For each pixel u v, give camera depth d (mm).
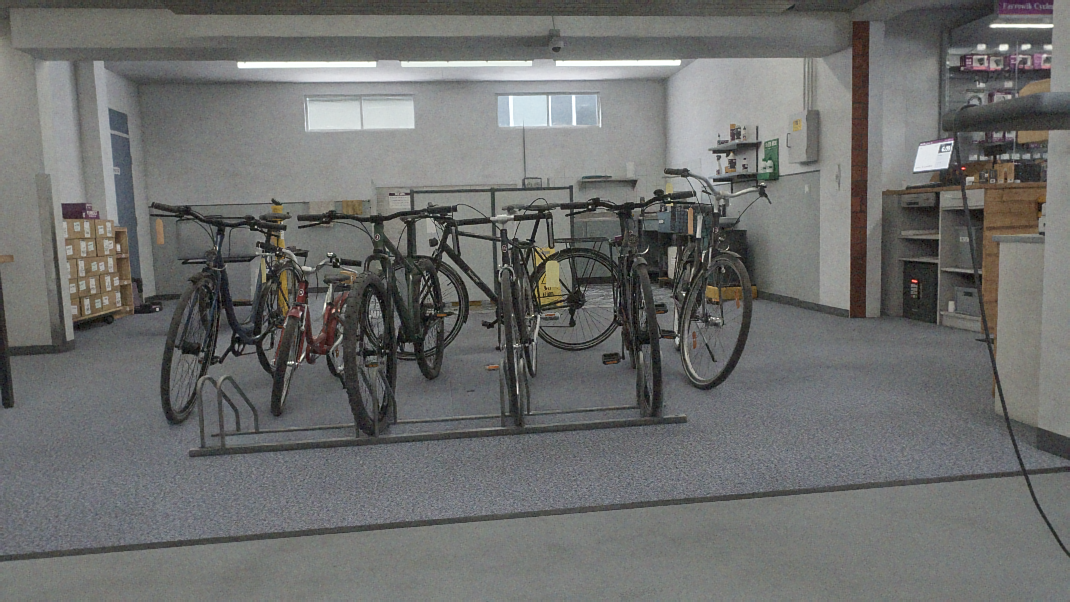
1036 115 1005
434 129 10382
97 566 2003
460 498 2414
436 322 4175
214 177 10058
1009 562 1858
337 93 10164
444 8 4790
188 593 1837
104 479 2718
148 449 3079
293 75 9584
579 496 2397
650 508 2279
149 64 8698
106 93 8369
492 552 2010
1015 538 1991
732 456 2745
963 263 5534
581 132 10658
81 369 4988
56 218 5726
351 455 2908
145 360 5262
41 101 5583
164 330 6868
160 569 1973
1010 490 2328
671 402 3576
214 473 2745
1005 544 1957
